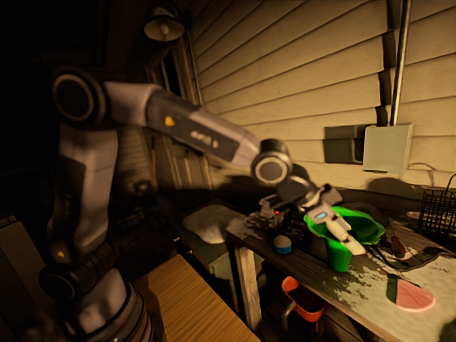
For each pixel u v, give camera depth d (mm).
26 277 945
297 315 742
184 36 1303
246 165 244
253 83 924
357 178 674
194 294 634
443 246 445
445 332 288
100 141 266
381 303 343
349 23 563
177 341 501
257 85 918
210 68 1177
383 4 496
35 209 3238
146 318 450
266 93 881
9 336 863
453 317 305
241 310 959
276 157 223
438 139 492
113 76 2847
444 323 299
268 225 649
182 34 1194
